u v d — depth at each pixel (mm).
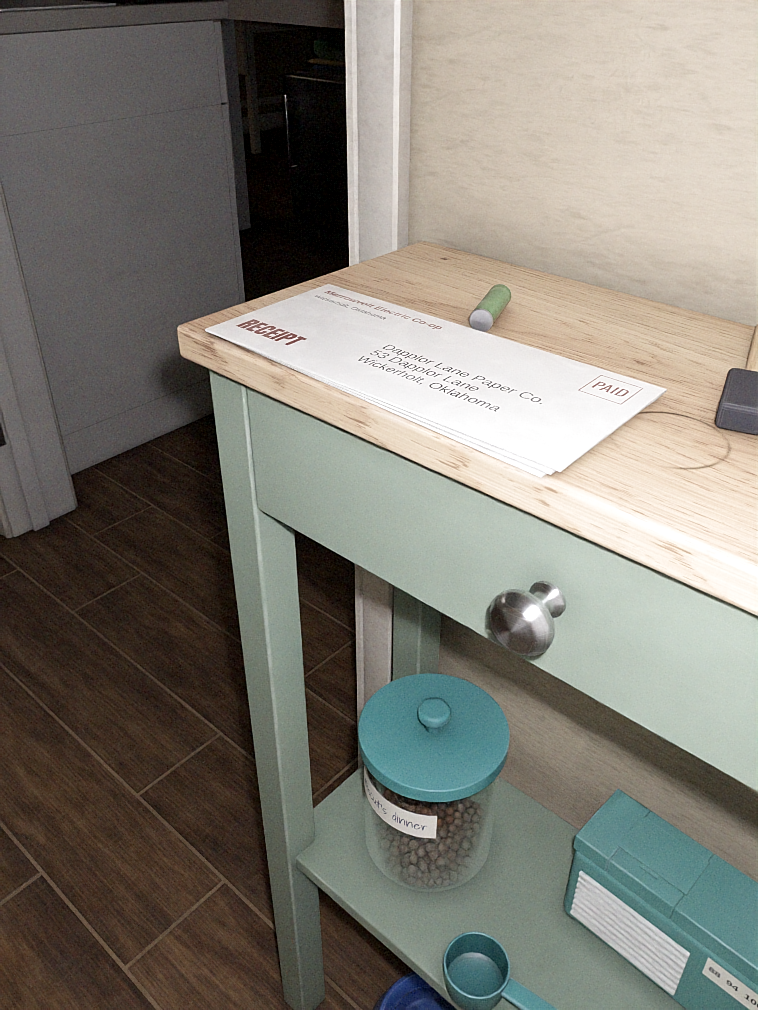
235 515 584
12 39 1485
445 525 442
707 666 366
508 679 849
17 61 1505
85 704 1343
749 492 360
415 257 626
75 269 1737
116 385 1918
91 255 1752
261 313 518
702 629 359
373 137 662
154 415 2032
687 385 447
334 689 1373
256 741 719
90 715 1324
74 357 1811
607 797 823
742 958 604
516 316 528
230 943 1024
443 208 663
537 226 614
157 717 1322
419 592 481
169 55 1717
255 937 1031
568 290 568
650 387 434
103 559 1658
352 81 658
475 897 758
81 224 1711
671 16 496
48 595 1566
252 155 4774
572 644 416
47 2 1624
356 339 485
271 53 5246
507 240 636
